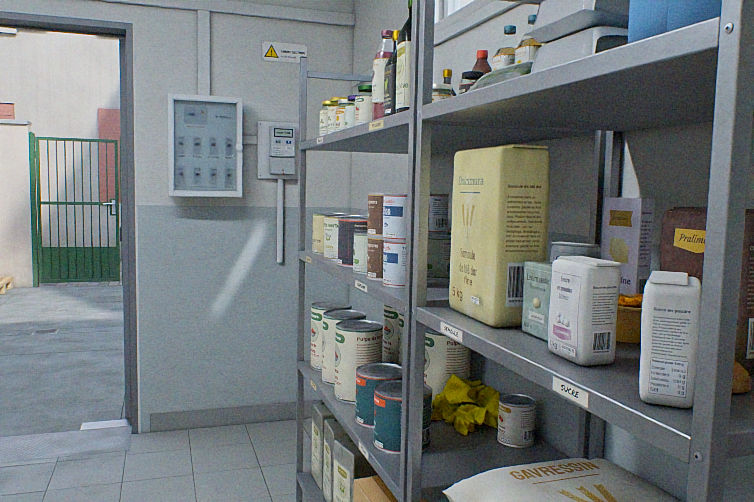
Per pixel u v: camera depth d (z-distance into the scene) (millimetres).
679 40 670
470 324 1200
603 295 909
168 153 3151
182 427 3460
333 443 2262
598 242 1551
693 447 656
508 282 1157
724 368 633
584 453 1600
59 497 2688
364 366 1968
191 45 3292
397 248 1620
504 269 1153
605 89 891
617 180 1497
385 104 1727
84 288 8036
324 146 2245
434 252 1787
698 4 742
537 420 1843
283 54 3436
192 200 3369
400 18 2854
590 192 1606
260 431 3464
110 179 10796
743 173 617
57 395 3977
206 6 3268
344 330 2062
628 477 1290
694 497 656
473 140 1840
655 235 1396
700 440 648
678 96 939
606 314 914
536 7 1826
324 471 2385
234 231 3451
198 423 3484
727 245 619
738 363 873
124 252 3498
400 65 1611
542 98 989
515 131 1539
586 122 1310
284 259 3550
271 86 3436
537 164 1148
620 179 1500
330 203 3599
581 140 1638
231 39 3350
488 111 1165
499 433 1780
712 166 630
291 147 3406
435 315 1280
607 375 881
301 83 2464
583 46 949
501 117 1255
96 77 10626
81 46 10513
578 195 1652
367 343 2056
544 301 1071
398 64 1625
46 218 10602
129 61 3210
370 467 2110
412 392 1394
